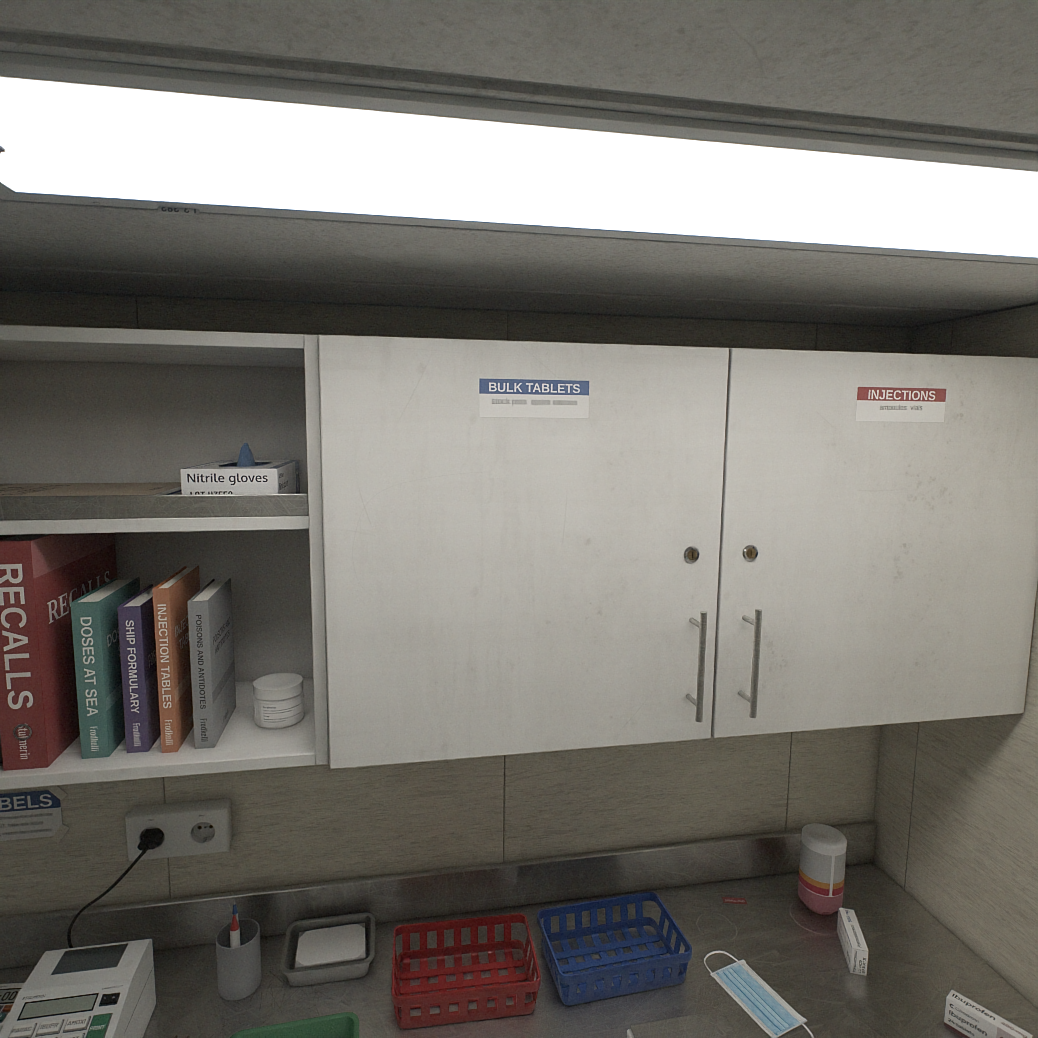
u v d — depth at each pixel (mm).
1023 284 950
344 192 589
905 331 1345
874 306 1137
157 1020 1065
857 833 1450
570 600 946
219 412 1123
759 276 915
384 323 1162
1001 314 1151
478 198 602
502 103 427
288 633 1187
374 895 1267
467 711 939
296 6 334
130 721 917
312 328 1142
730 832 1412
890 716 1068
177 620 934
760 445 971
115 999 961
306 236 740
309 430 874
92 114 444
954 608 1065
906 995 1124
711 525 972
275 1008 1089
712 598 986
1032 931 1110
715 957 1202
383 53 375
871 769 1457
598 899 1347
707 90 413
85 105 432
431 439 884
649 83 405
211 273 926
